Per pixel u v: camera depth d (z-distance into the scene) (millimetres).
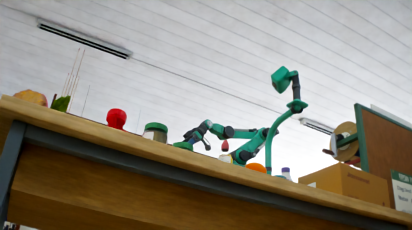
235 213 1139
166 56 4764
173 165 985
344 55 4376
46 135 863
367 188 1338
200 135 1427
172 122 6290
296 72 1372
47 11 4213
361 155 1924
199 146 7009
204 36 4365
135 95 5659
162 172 963
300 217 1249
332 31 4052
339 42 4191
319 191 1134
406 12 3647
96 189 975
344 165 1317
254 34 4246
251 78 4992
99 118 6431
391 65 4420
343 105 5322
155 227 1049
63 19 4316
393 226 1295
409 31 3877
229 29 4219
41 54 4962
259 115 5811
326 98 5216
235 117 5938
